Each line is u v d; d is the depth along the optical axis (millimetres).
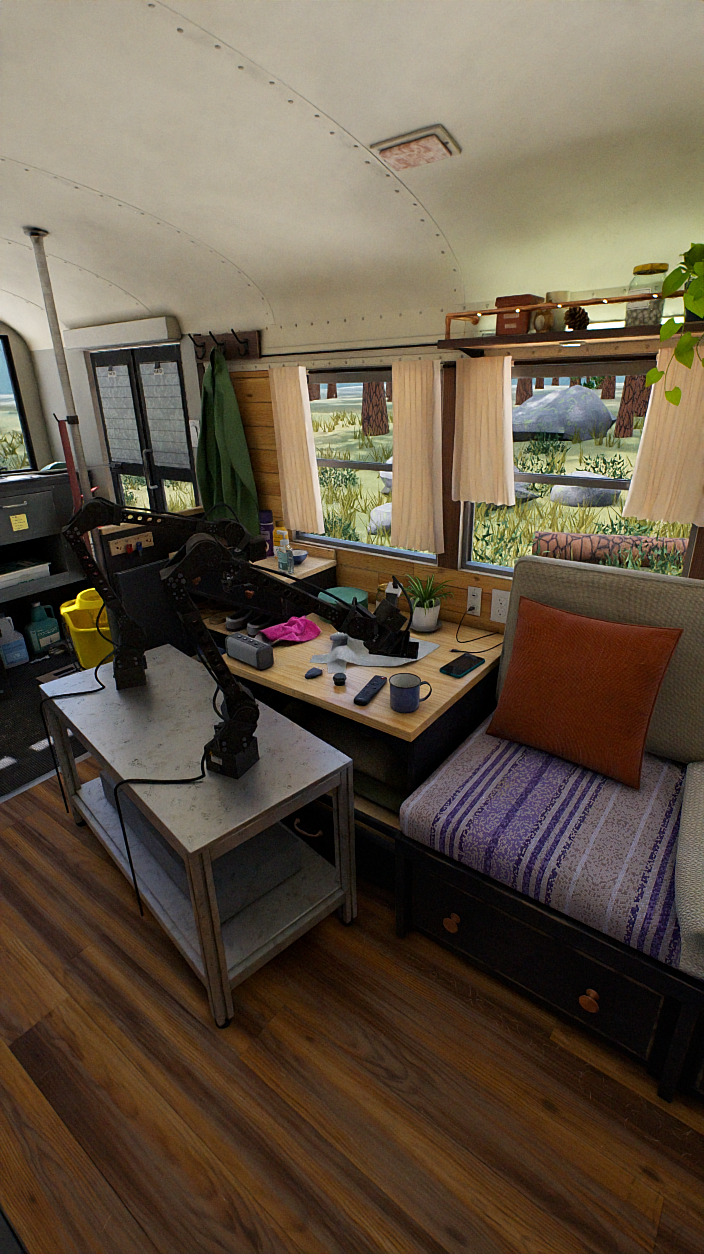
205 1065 1305
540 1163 1127
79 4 860
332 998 1440
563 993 1315
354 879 1579
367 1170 1124
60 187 1560
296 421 2178
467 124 1147
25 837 1987
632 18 859
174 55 986
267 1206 1078
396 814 1751
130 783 1368
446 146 1212
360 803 1800
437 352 1817
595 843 1279
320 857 1686
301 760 1435
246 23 903
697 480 1472
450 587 2012
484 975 1486
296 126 1200
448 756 1632
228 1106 1230
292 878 1602
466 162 1272
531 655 1577
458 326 1755
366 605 2140
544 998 1356
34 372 3277
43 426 3379
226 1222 1059
